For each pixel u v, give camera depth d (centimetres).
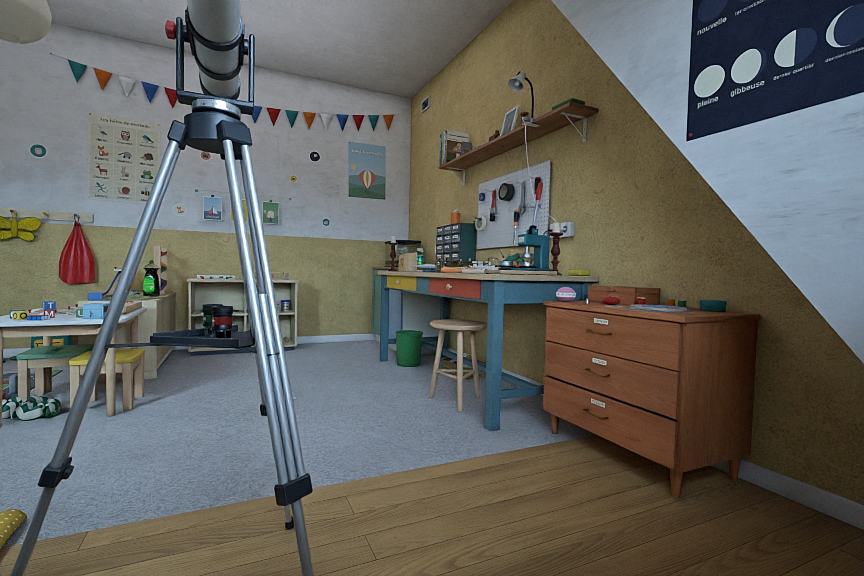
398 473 153.9
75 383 205.9
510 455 171.4
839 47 94.3
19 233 322.2
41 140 329.0
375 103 438.2
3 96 318.8
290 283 408.9
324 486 143.5
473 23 315.4
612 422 160.0
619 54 148.3
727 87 115.6
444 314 364.3
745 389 150.9
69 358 223.7
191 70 368.7
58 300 337.5
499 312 195.9
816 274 97.8
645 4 139.1
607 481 151.6
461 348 226.3
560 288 192.1
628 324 153.8
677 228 180.4
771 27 106.2
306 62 380.8
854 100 92.0
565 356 182.9
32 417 197.7
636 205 198.8
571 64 237.9
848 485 129.9
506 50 295.2
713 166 118.9
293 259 410.9
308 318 419.3
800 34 100.8
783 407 145.3
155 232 362.7
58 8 309.4
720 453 146.4
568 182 239.4
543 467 161.4
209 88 93.4
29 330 191.3
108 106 345.5
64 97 333.7
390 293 389.8
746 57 111.4
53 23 328.9
